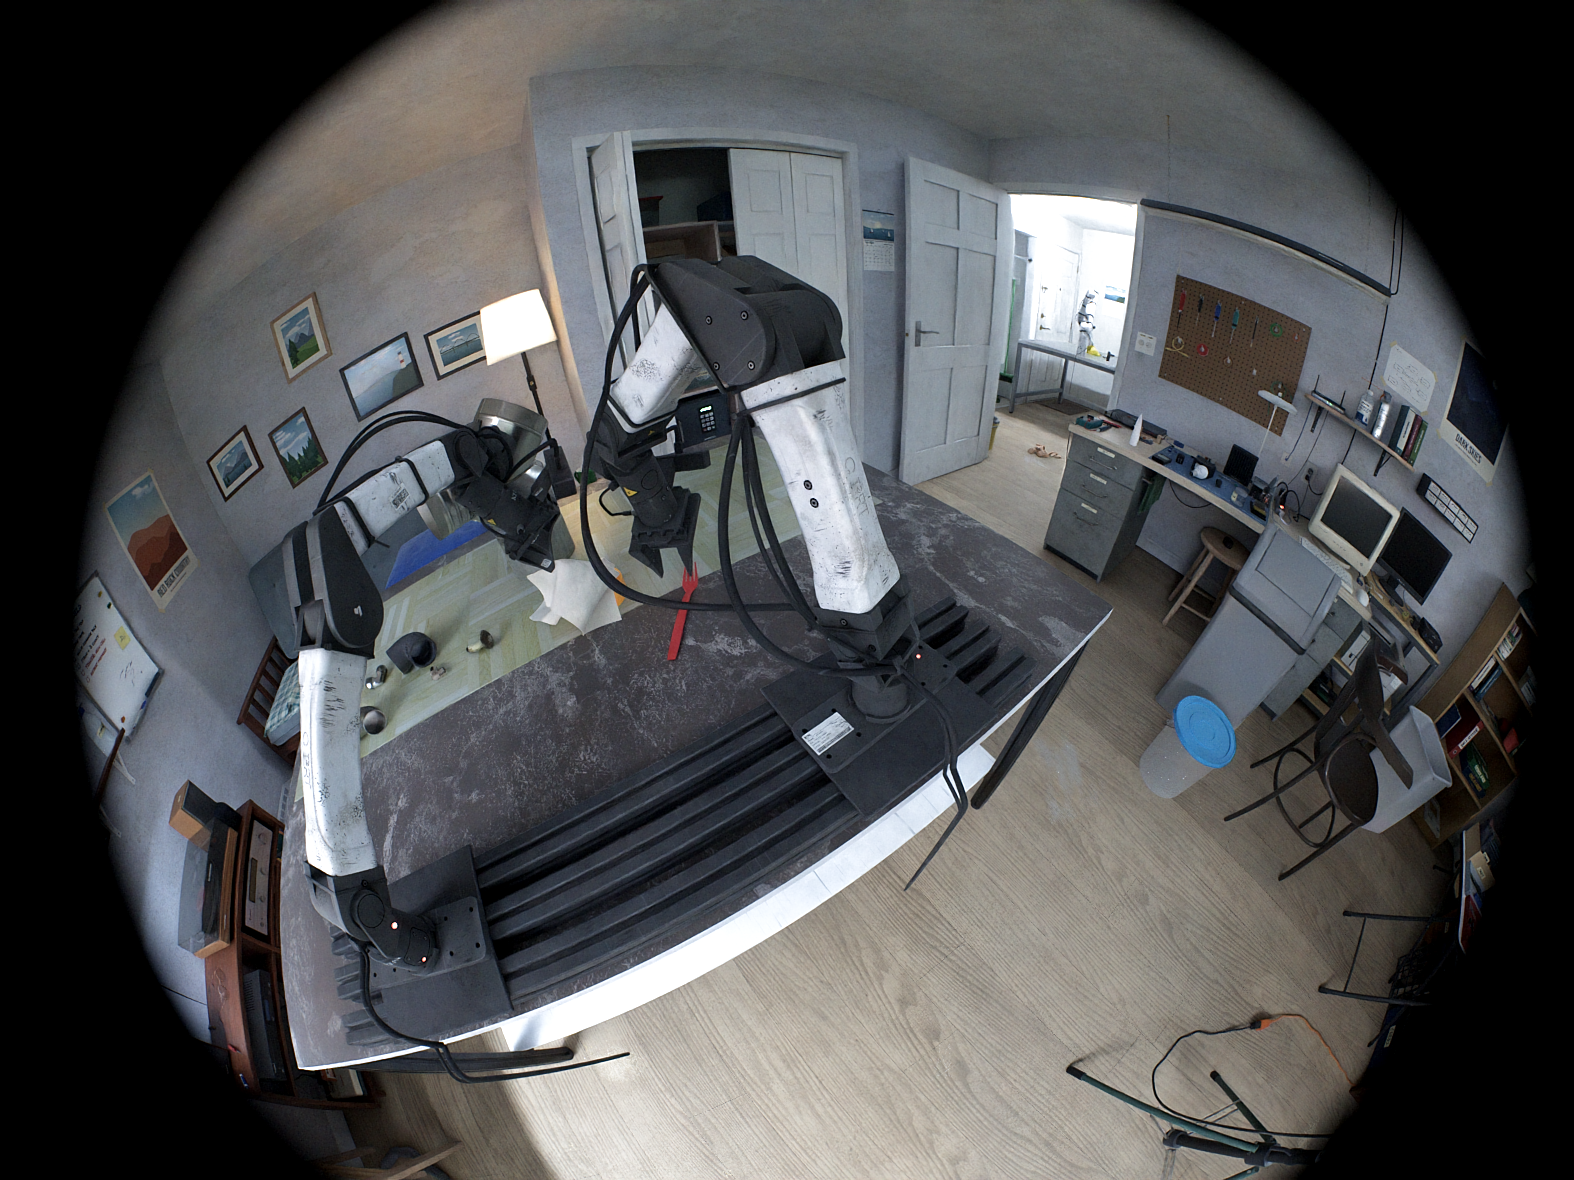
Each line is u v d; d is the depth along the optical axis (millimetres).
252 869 455
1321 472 982
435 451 338
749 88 812
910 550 755
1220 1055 449
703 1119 610
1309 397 808
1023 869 1060
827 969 923
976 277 1911
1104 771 1241
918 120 1157
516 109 567
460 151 664
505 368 1627
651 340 307
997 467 2929
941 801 1024
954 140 1302
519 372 1688
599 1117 573
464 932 276
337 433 1177
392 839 382
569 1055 684
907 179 1325
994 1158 464
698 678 575
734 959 949
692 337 251
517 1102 547
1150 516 2033
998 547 754
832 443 291
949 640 597
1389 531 580
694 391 1939
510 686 578
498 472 476
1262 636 893
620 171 794
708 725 521
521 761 484
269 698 1016
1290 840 845
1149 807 1114
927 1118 592
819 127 1064
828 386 275
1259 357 1012
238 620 911
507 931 297
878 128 1146
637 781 425
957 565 719
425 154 534
